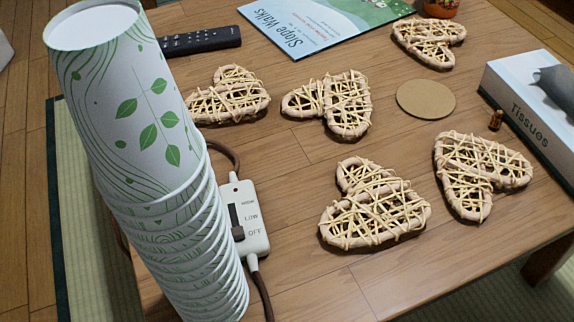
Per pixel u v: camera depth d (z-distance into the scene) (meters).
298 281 0.480
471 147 0.583
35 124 1.265
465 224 0.516
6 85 1.403
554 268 0.807
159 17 0.846
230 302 0.421
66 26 0.221
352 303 0.461
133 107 0.227
